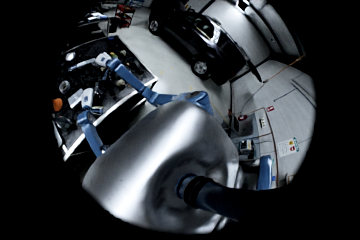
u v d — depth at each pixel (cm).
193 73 319.7
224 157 11.2
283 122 133.2
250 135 214.9
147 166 6.2
